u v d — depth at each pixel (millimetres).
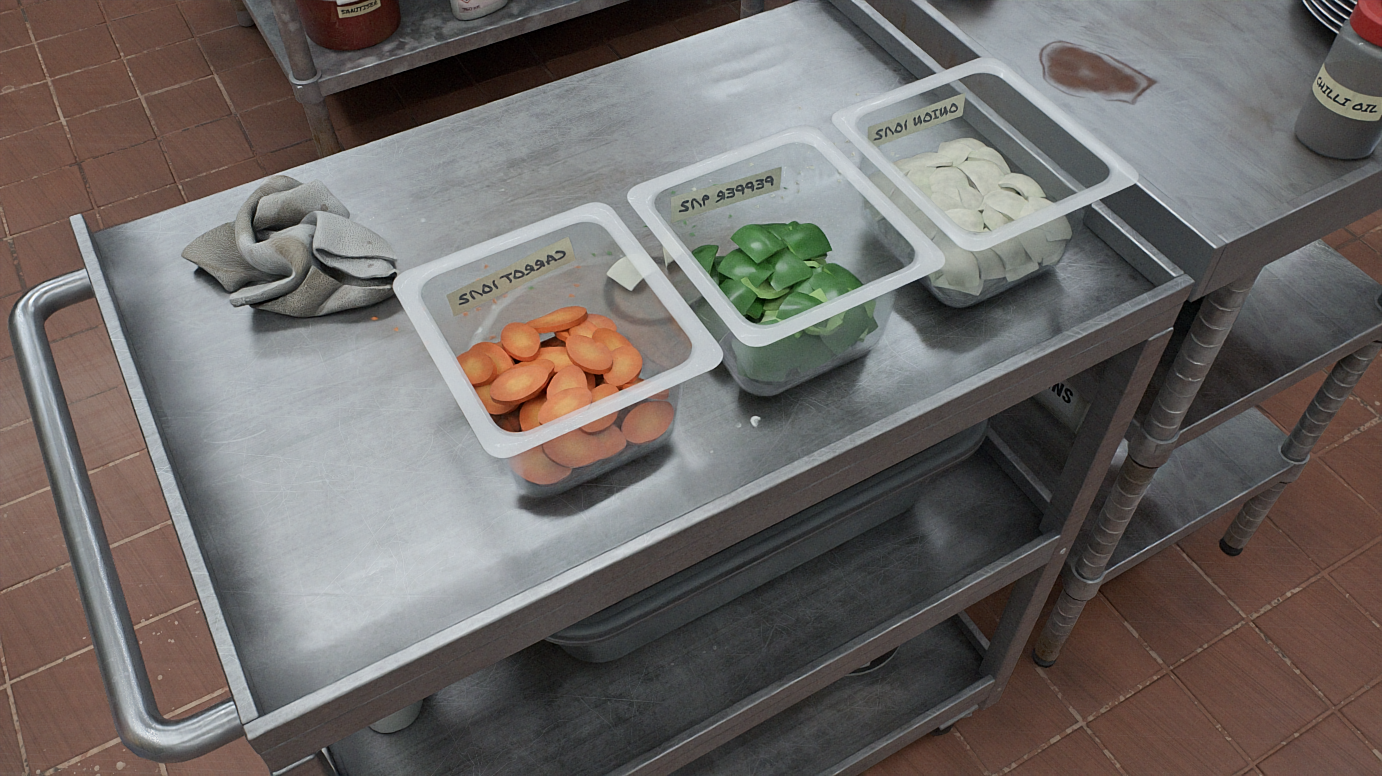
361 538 764
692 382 849
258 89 2474
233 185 2279
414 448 811
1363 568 1742
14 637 1663
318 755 714
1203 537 1775
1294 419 1920
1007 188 919
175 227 952
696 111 1050
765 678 1068
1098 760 1554
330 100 2451
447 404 836
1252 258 960
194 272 919
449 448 811
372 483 792
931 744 1568
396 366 858
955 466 1219
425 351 867
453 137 1026
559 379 794
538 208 967
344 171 996
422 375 853
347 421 826
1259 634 1674
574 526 771
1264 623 1683
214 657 1646
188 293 905
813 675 1053
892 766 1549
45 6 2668
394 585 742
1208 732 1579
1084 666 1640
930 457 1041
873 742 1339
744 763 1345
